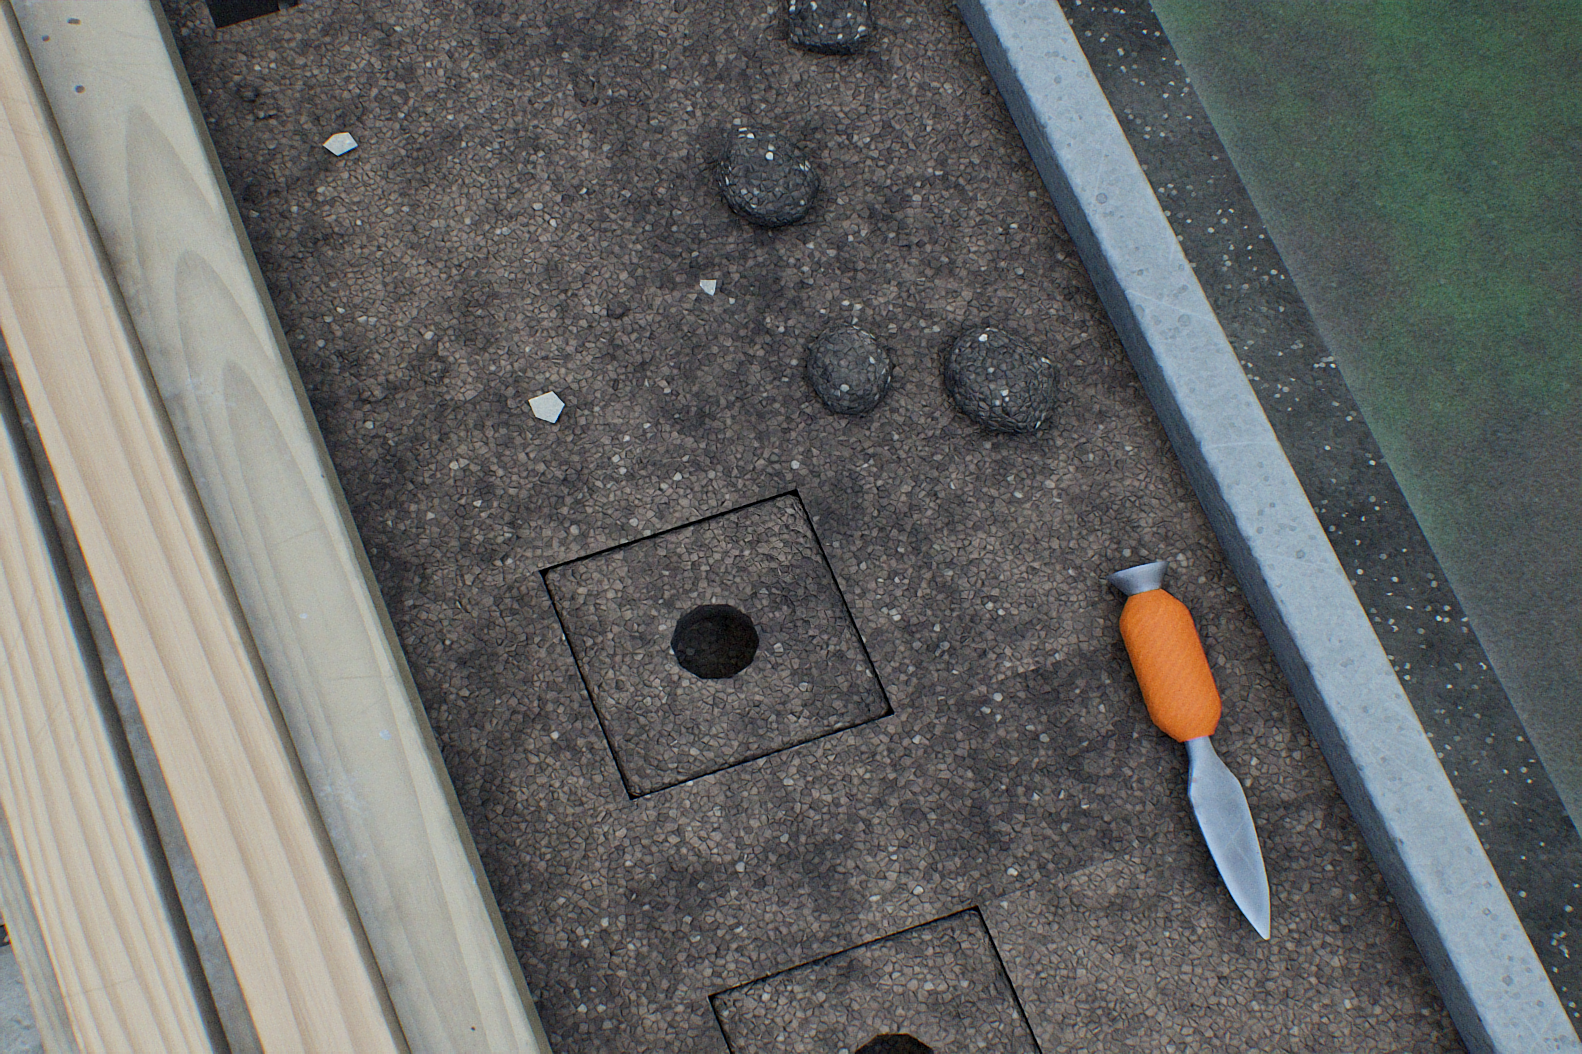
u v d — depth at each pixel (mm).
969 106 701
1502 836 1009
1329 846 638
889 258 687
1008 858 634
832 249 688
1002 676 651
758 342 681
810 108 703
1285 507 636
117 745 574
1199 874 635
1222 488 639
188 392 615
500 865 636
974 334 663
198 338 619
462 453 675
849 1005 625
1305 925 632
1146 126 1110
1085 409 675
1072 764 641
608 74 710
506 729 648
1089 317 683
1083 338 679
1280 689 650
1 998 983
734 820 640
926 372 674
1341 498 1055
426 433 677
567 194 698
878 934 630
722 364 680
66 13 648
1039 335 678
